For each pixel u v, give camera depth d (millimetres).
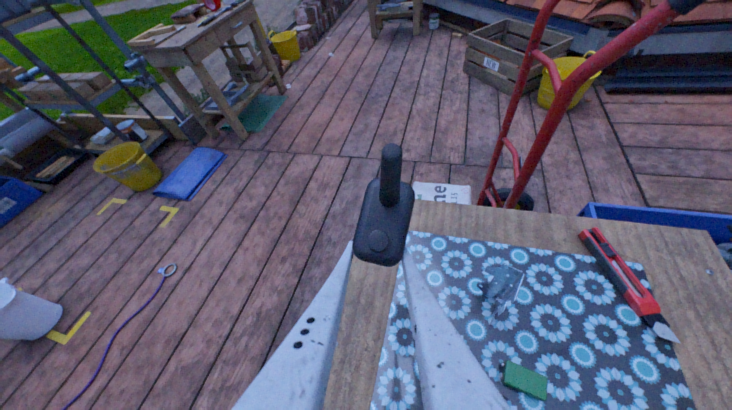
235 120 2029
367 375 338
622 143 1528
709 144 1432
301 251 1406
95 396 1115
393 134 1904
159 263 1502
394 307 383
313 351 87
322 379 81
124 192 1965
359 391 329
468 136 1768
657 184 1330
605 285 359
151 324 1278
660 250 378
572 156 1525
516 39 2141
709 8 1479
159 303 1343
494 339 339
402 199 161
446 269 406
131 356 1197
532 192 1414
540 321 344
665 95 1722
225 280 1368
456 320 360
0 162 1888
